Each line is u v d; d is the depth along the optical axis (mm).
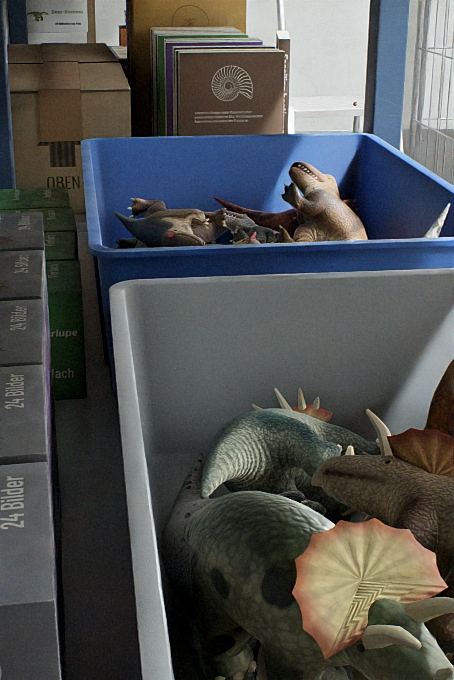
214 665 387
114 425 700
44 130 1178
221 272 692
